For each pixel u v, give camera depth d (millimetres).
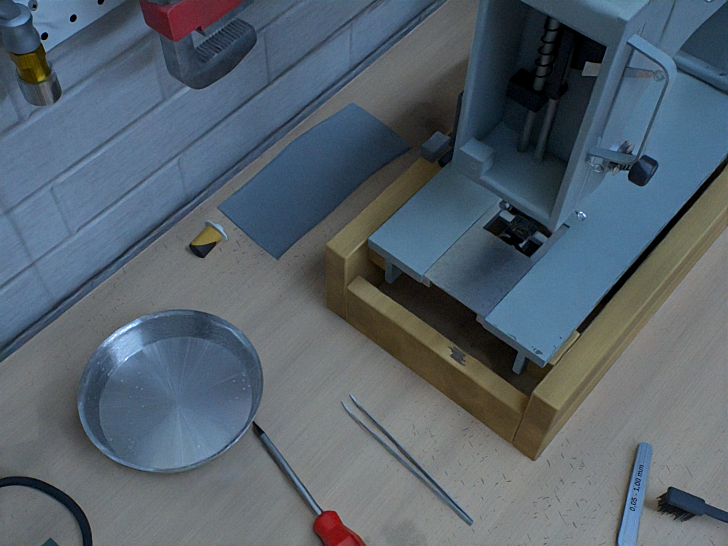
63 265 870
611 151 612
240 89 930
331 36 1009
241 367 817
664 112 858
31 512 755
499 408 765
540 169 700
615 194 804
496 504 767
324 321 859
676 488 748
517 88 658
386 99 1017
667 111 858
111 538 745
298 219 922
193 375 812
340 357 839
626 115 644
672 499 742
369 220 797
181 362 818
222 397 801
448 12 1096
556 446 797
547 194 687
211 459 739
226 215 922
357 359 838
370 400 816
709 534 760
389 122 999
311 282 883
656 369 841
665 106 862
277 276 885
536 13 630
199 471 776
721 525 765
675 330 864
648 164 654
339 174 955
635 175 658
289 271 889
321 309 866
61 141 774
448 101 1018
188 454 772
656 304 830
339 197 939
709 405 823
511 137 717
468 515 752
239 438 749
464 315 867
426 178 824
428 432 800
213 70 686
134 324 807
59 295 892
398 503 765
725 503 775
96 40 740
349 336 851
